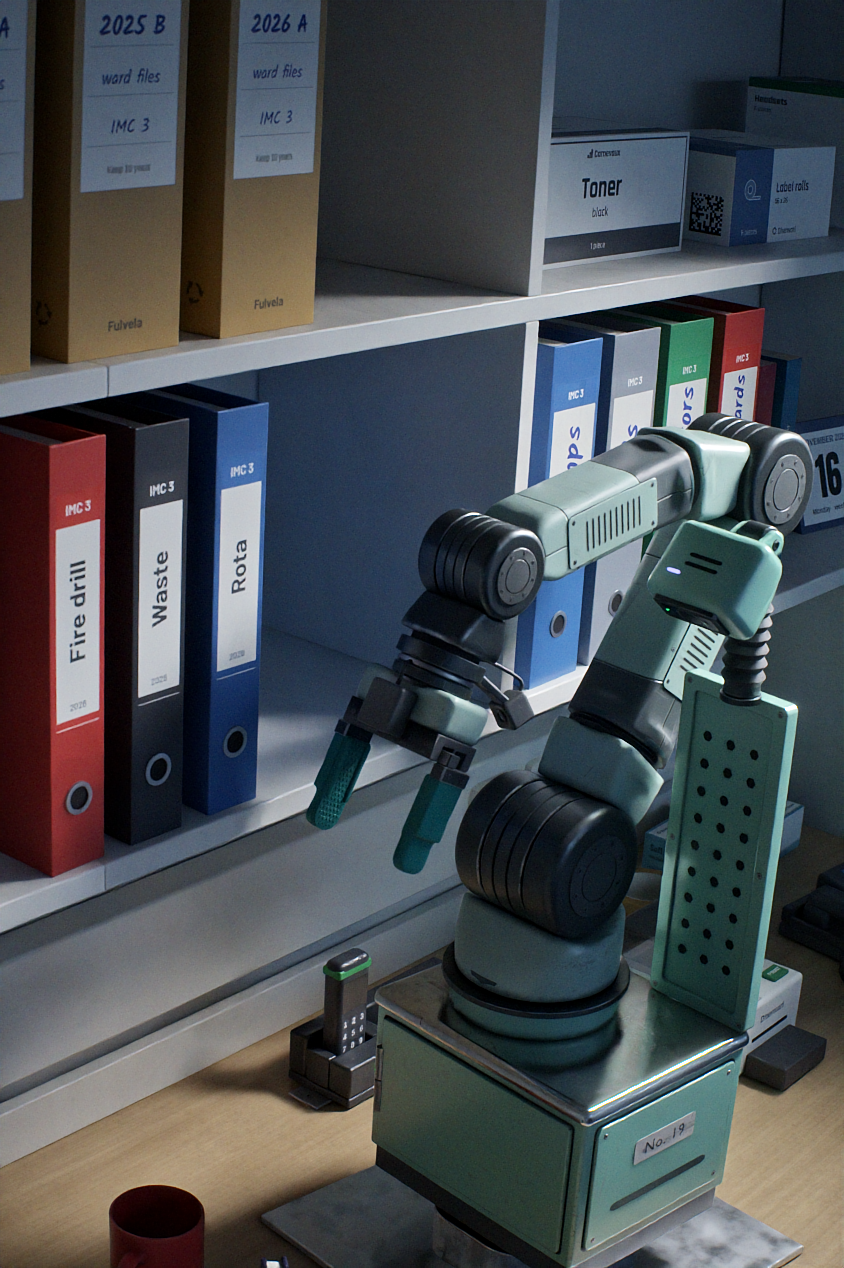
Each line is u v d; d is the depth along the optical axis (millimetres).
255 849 2008
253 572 1502
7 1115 1841
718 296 2486
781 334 2554
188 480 1469
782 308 2544
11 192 1254
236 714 1528
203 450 1451
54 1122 1894
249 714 1539
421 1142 1724
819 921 2358
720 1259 1755
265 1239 1774
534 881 1622
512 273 1669
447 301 1623
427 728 1491
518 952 1661
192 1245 1631
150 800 1477
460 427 1741
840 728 2689
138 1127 1937
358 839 2109
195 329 1443
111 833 1486
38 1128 1878
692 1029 1689
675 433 1649
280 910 2038
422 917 2284
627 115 2245
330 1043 2006
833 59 2417
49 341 1337
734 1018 1687
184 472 1422
